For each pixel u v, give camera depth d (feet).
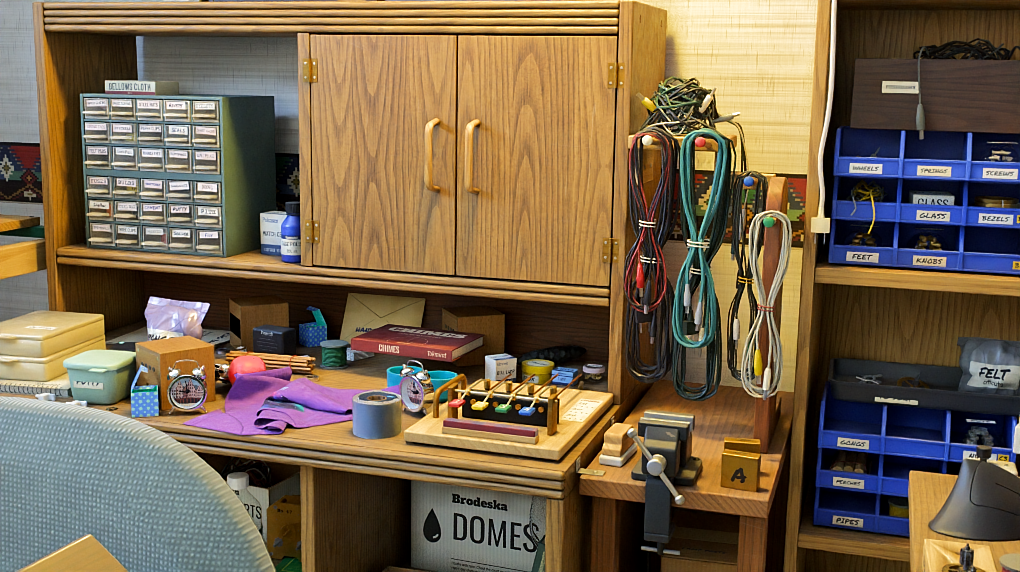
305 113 6.304
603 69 5.759
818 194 5.424
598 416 5.722
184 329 6.348
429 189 6.042
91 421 2.470
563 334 6.962
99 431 2.450
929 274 5.359
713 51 6.539
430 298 7.193
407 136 6.139
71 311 7.135
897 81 5.437
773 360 5.419
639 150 5.672
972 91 5.338
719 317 5.669
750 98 6.518
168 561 2.330
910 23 6.074
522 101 5.914
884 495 6.153
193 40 7.547
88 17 6.631
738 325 5.650
